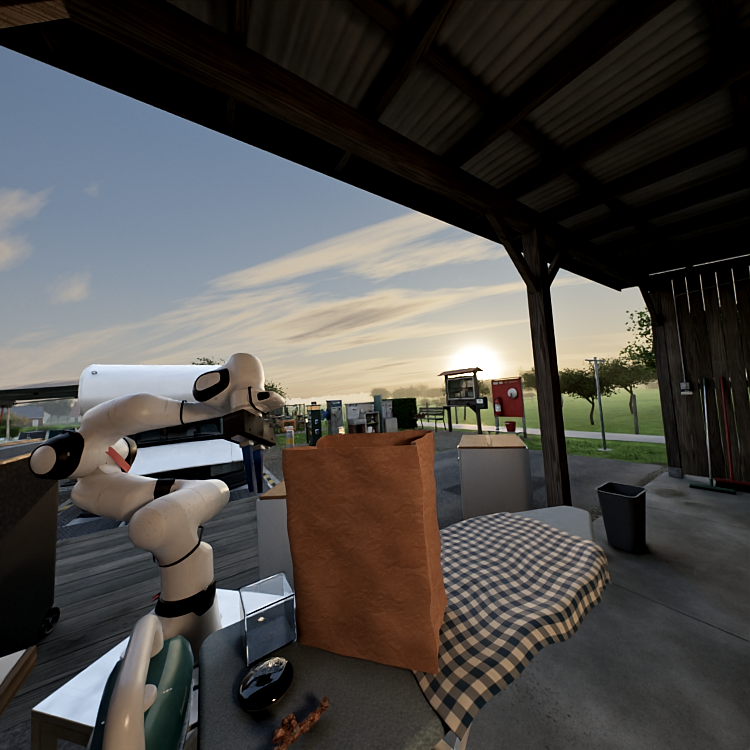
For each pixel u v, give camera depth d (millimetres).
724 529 2382
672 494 3171
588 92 1399
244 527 3067
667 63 1266
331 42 1190
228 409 788
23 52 1073
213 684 444
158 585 2139
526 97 1311
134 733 306
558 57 1192
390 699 405
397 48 1165
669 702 1138
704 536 2298
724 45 1160
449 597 598
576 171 1914
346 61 1262
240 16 976
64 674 1449
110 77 1200
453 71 1269
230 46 1038
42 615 1681
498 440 2971
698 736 1024
